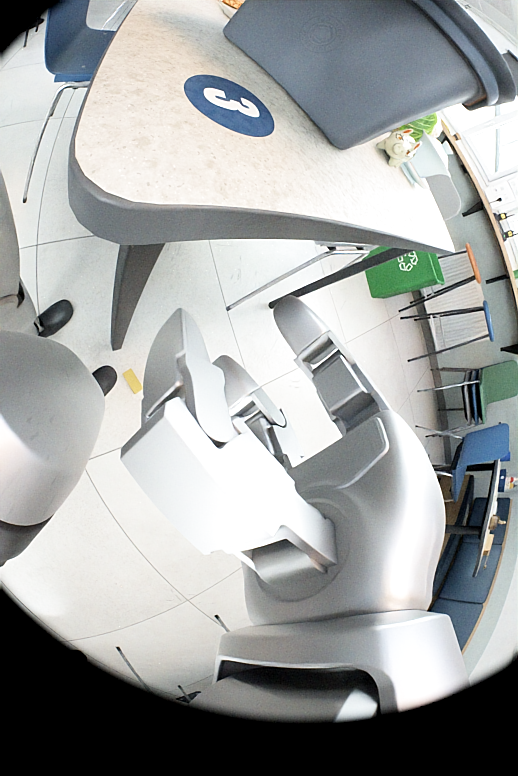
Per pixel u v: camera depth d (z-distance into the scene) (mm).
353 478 67
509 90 63
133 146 54
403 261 1499
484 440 1268
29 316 279
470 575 904
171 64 66
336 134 144
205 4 97
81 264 538
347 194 148
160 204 61
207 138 77
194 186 69
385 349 1696
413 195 333
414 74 88
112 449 499
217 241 926
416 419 1887
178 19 70
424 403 2082
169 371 58
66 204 496
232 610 486
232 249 971
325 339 130
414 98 101
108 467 471
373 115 122
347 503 57
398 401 1692
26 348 71
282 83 126
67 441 66
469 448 1308
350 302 1498
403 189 289
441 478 1999
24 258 387
